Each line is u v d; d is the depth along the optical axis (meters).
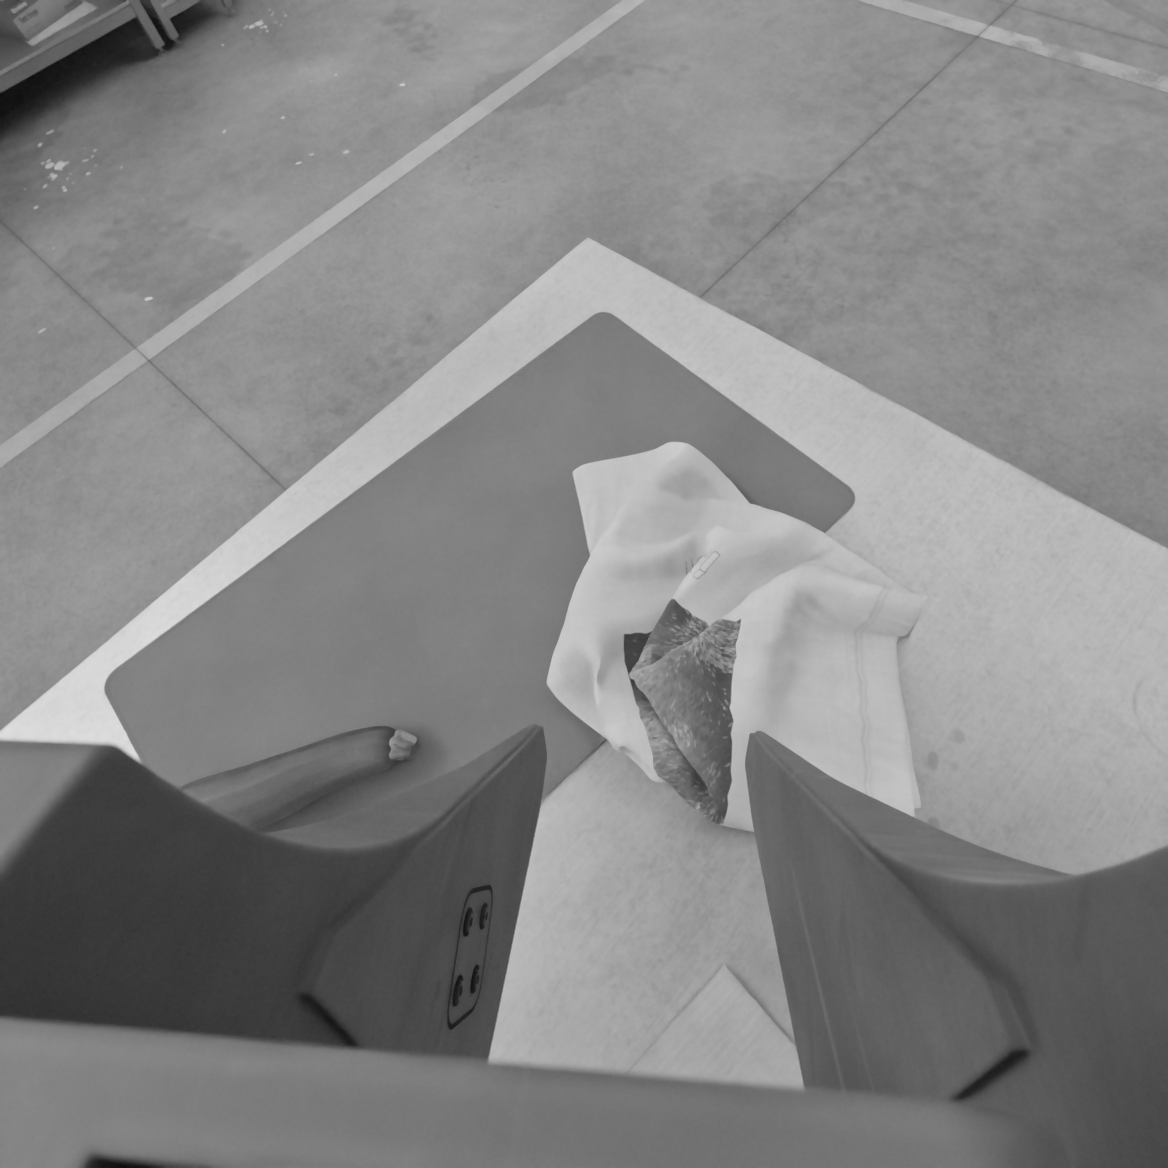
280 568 0.584
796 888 0.099
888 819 0.080
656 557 0.517
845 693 0.480
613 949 0.432
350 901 0.057
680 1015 0.409
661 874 0.448
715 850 0.451
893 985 0.064
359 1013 0.057
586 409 0.626
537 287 0.709
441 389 0.659
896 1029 0.063
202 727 0.526
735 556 0.503
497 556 0.566
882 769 0.458
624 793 0.473
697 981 0.419
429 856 0.073
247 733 0.520
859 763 0.460
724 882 0.442
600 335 0.666
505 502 0.590
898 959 0.062
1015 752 0.459
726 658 0.485
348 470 0.627
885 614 0.475
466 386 0.658
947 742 0.466
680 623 0.505
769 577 0.511
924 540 0.535
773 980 0.415
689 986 0.419
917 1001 0.059
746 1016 0.405
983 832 0.439
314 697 0.527
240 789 0.453
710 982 0.415
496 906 0.104
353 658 0.538
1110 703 0.466
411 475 0.613
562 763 0.485
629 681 0.495
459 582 0.559
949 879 0.054
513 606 0.544
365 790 0.491
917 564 0.527
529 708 0.505
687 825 0.460
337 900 0.055
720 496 0.558
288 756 0.470
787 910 0.105
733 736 0.450
